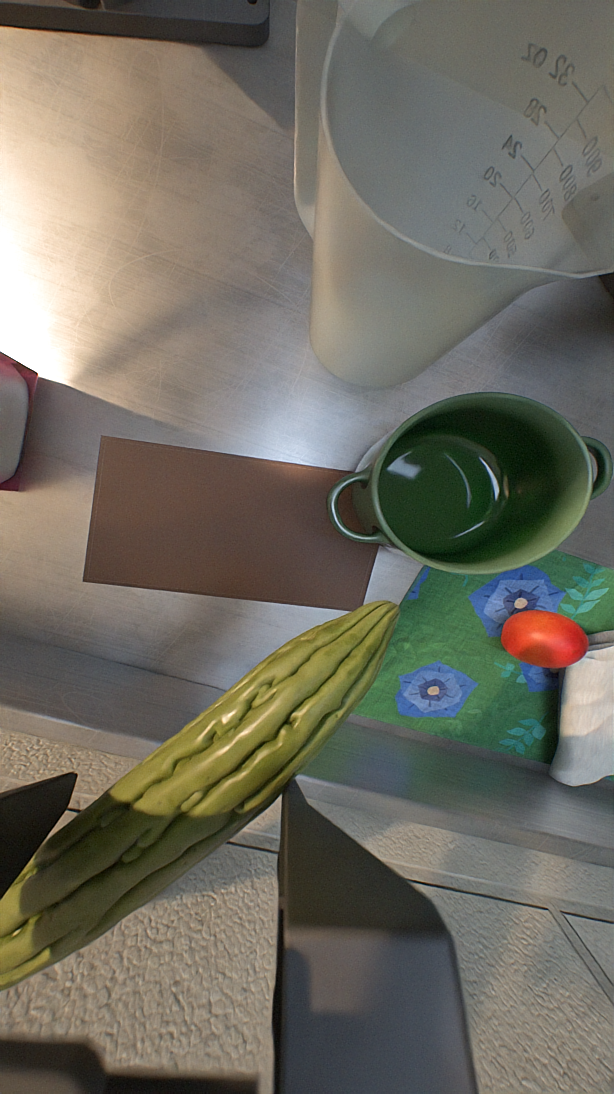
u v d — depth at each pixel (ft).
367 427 0.862
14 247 0.751
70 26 0.683
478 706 1.023
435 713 1.020
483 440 0.833
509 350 0.848
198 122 0.729
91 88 0.709
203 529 0.874
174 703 0.839
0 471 0.767
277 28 0.708
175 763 0.309
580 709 0.931
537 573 0.957
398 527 0.872
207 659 0.951
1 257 0.753
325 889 0.168
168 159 0.738
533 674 1.014
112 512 0.853
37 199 0.738
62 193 0.738
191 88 0.718
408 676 0.992
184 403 0.828
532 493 0.813
